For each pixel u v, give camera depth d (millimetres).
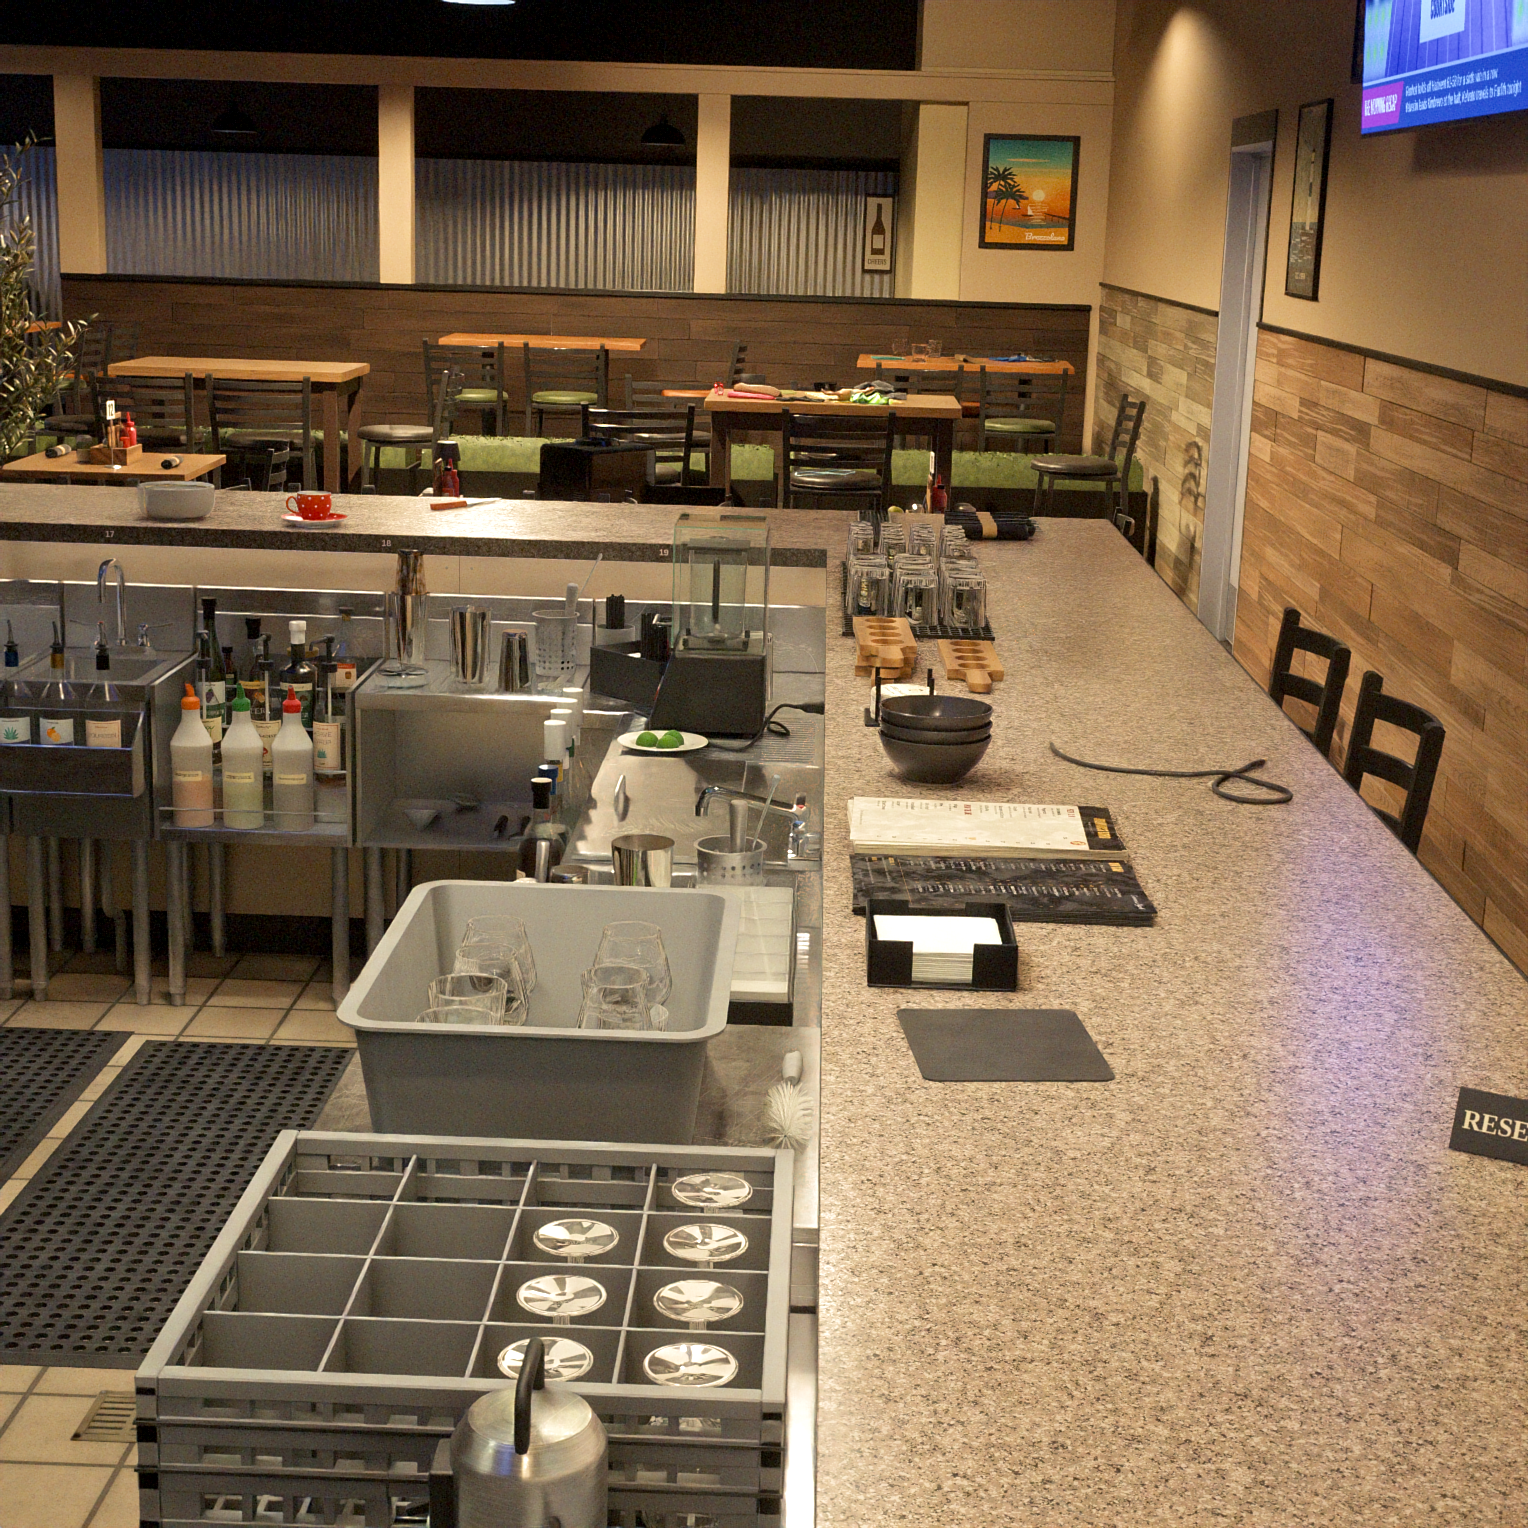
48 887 5791
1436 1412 1556
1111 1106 2076
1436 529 6617
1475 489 6234
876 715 3600
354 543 5526
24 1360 3780
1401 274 7179
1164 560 11798
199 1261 4139
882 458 11029
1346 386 7818
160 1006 5457
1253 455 9472
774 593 5626
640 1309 2060
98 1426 3588
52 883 5785
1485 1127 1993
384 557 5633
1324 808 3168
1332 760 7831
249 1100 4884
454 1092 2377
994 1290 1713
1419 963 2509
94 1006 5444
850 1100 2072
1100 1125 2032
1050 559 5427
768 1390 1819
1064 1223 1831
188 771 5326
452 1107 2383
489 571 5634
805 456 11228
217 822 5410
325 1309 2068
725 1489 1822
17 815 5350
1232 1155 1975
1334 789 3278
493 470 12092
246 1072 5054
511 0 12790
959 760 3193
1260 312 9433
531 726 5704
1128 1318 1675
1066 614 4673
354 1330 1945
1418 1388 1587
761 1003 3010
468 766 5731
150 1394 1818
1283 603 8756
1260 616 9199
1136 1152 1975
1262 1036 2268
